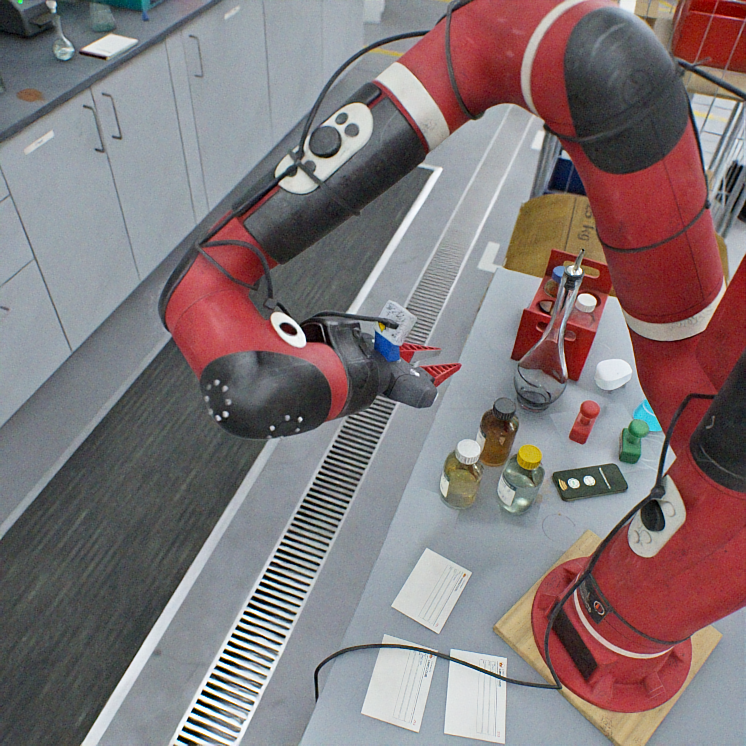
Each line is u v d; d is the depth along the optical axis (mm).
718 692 878
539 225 2057
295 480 2103
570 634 860
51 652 1715
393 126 636
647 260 636
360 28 3871
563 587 944
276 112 3196
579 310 1294
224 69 2670
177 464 2123
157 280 2727
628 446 1111
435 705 856
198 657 1726
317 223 666
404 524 1032
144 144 2336
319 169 642
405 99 635
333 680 872
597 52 514
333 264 2833
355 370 692
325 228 677
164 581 1859
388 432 2244
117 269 2397
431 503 1059
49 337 2164
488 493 1075
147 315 2585
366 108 638
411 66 638
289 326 683
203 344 634
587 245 1945
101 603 1809
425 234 3006
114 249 2348
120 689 1661
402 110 636
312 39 3330
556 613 811
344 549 1949
